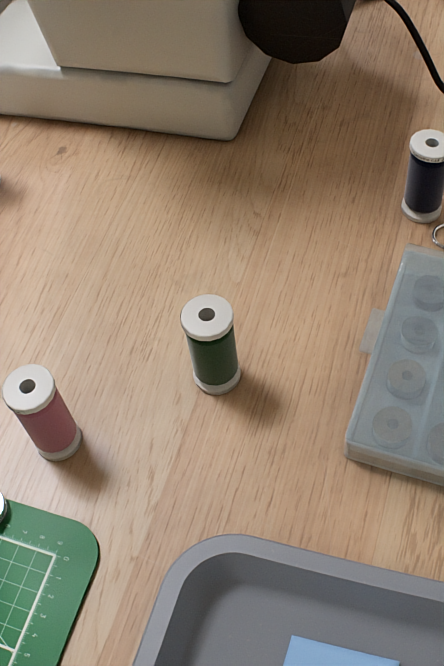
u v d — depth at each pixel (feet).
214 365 1.225
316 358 1.328
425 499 1.158
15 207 1.619
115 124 1.722
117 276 1.477
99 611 1.099
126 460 1.244
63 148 1.720
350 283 1.419
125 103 1.654
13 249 1.546
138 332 1.394
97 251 1.520
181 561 1.053
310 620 1.056
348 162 1.611
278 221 1.526
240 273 1.455
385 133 1.659
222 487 1.202
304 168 1.611
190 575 1.043
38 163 1.698
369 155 1.620
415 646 1.018
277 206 1.550
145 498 1.202
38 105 1.739
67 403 1.318
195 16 1.403
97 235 1.546
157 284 1.456
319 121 1.699
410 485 1.175
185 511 1.183
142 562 1.140
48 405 1.133
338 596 1.045
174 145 1.690
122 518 1.185
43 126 1.777
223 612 1.075
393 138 1.647
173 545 1.152
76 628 1.085
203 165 1.642
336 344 1.342
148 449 1.253
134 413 1.295
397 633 1.032
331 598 1.053
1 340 1.411
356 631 1.040
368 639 1.032
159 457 1.242
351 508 1.162
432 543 1.116
